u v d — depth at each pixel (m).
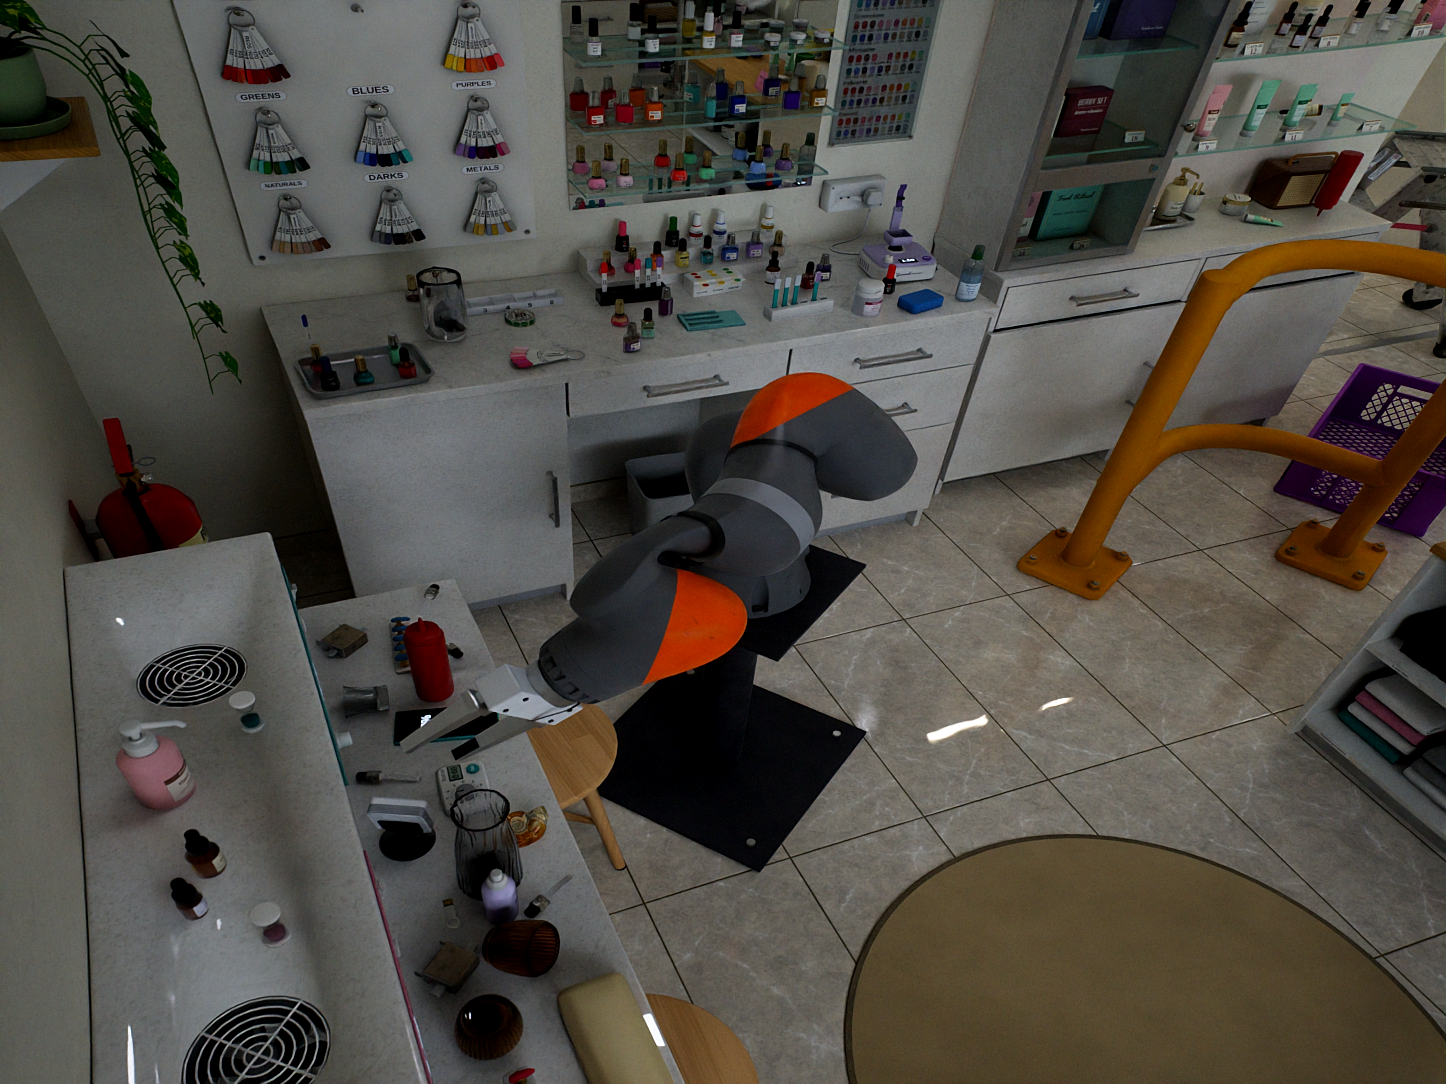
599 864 2.317
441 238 2.476
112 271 2.297
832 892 2.292
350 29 2.100
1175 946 2.236
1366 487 3.019
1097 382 3.222
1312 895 2.350
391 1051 1.132
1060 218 2.948
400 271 2.521
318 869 1.287
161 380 2.516
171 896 1.254
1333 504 3.409
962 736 2.634
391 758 1.664
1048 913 2.277
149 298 2.366
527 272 2.638
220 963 1.196
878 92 2.617
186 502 1.941
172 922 1.230
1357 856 2.432
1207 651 2.906
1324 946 2.255
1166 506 3.397
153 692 1.553
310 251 2.369
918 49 2.572
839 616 2.938
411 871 1.518
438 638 1.654
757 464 1.283
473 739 1.266
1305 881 2.375
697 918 2.232
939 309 2.614
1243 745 2.660
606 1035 1.319
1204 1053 2.073
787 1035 2.060
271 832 1.323
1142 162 2.720
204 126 2.153
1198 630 2.967
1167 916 2.287
